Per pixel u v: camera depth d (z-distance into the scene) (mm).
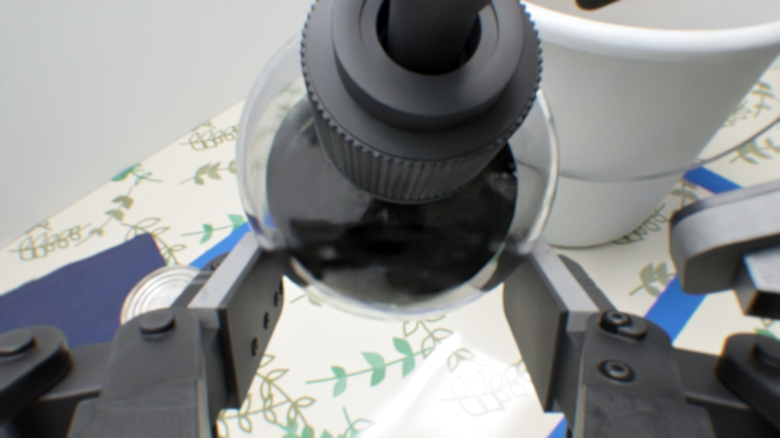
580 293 81
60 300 498
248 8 612
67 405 62
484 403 405
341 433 399
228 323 77
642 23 490
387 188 66
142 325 66
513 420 395
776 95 613
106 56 520
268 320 100
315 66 54
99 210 577
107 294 496
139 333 67
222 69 636
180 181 597
